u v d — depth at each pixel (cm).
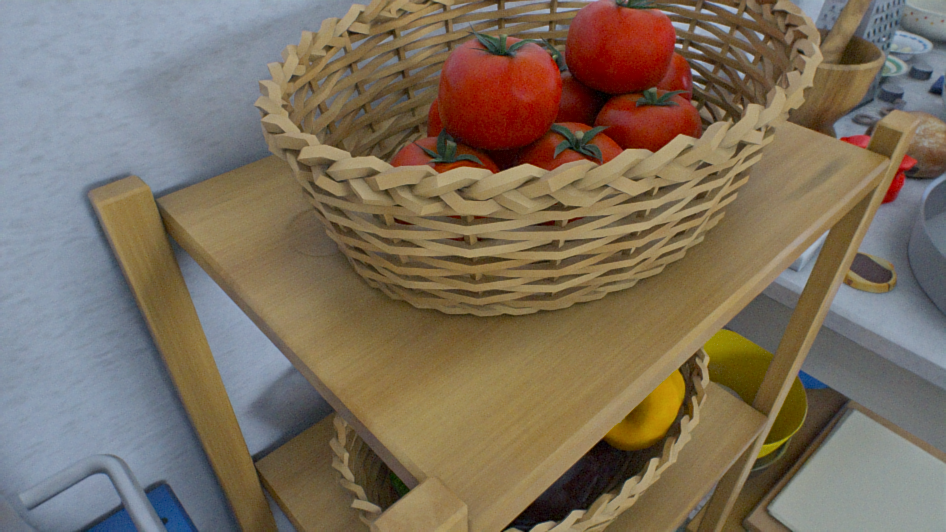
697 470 58.4
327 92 36.5
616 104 38.3
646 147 36.9
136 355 46.1
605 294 33.2
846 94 74.7
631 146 37.2
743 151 30.1
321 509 55.3
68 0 33.2
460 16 45.5
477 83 31.4
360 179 25.3
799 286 62.8
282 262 35.5
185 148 41.3
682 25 76.5
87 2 33.9
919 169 76.8
